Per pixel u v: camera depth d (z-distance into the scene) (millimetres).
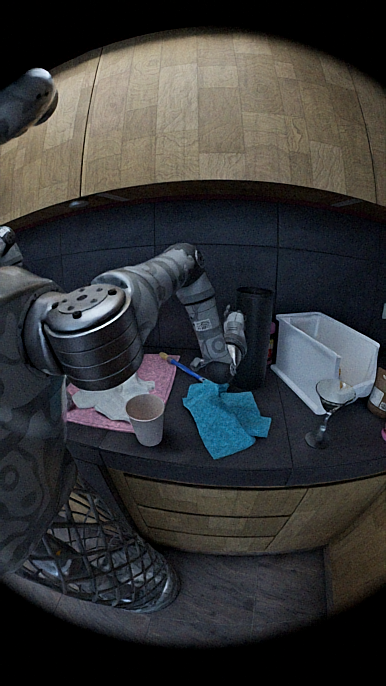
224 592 633
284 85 343
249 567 768
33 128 450
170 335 1042
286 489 554
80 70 343
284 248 843
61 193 552
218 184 640
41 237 945
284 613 456
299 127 403
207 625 445
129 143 480
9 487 141
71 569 251
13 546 119
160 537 809
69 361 184
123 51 311
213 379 469
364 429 539
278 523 641
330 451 494
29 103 129
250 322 687
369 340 628
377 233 737
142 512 706
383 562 324
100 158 503
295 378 752
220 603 570
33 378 208
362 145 380
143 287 233
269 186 613
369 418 576
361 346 655
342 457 467
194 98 404
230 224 840
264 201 786
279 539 711
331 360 562
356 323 899
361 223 739
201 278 399
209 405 613
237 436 552
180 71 358
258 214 809
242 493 572
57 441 243
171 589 572
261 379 768
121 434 584
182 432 600
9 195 560
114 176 524
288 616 432
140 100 415
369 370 616
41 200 564
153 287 259
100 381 199
